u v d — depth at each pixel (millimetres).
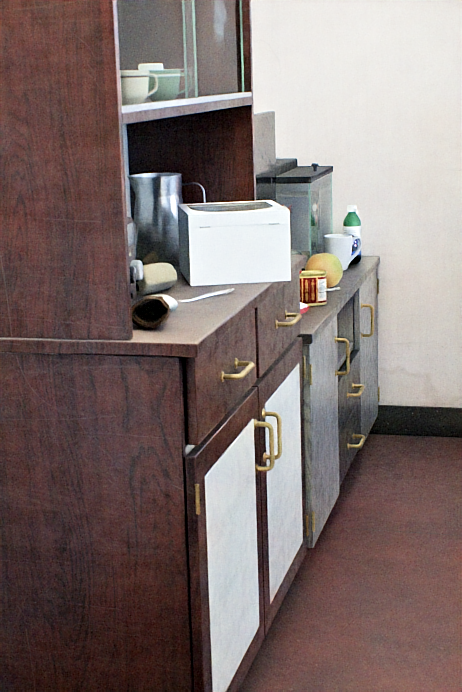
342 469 3438
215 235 2465
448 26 3869
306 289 3220
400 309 4093
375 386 4071
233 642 2290
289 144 4065
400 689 2484
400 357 4127
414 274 4057
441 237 4011
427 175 3980
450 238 4005
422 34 3892
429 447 4032
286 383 2707
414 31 3896
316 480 3045
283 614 2838
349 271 3760
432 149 3959
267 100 4052
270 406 2554
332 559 3144
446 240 4009
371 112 3980
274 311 2578
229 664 2264
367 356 3872
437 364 4102
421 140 3961
